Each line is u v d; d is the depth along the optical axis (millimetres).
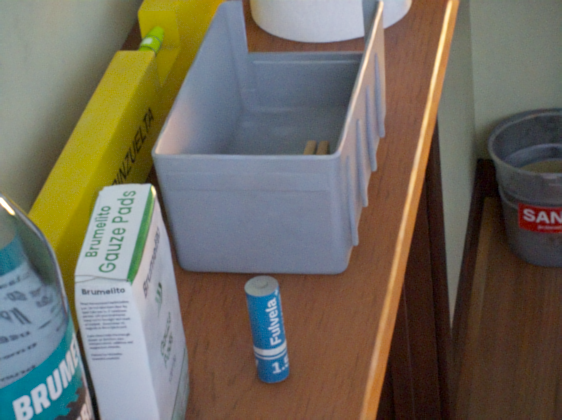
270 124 903
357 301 766
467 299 3094
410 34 982
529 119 3269
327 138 884
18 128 847
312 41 986
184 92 809
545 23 3210
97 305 625
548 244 3186
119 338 633
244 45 898
